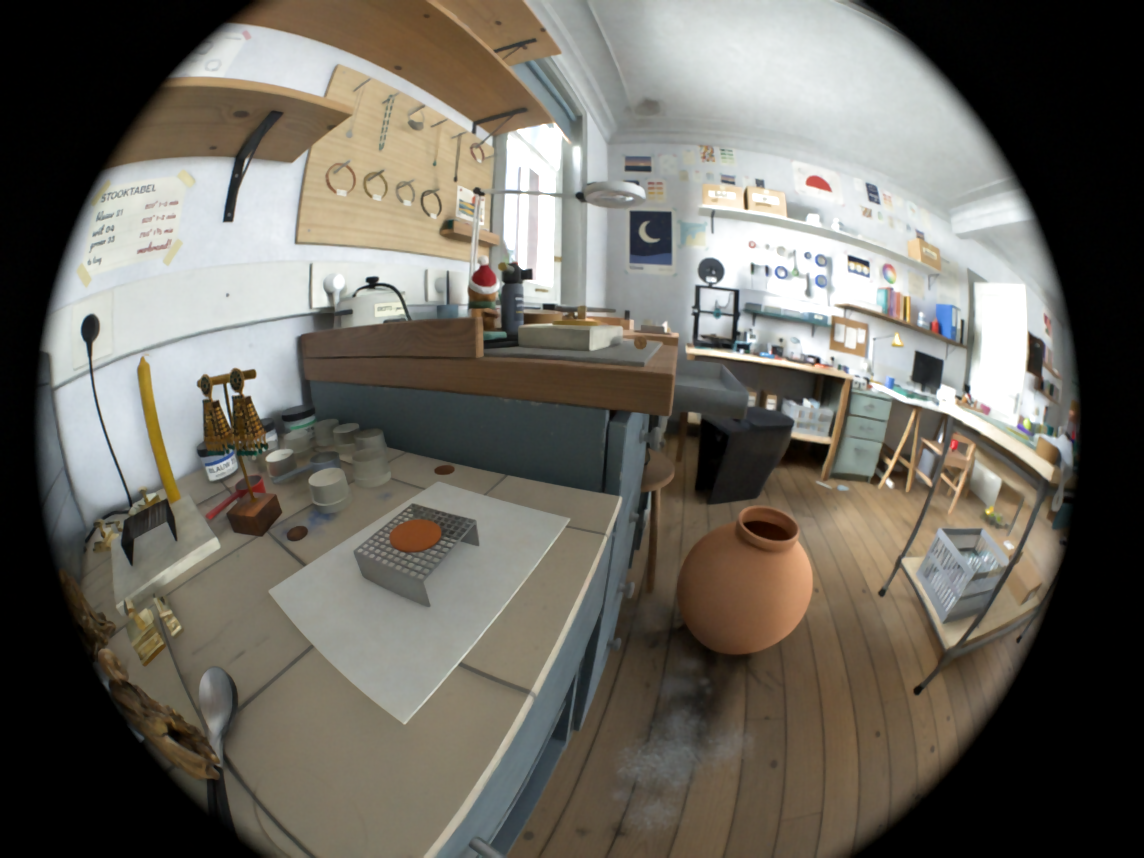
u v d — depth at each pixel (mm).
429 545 202
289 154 302
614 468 334
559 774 499
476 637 162
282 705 84
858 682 531
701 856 193
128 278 121
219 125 121
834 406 1978
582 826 344
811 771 320
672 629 972
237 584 150
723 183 2041
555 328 392
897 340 1606
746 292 2295
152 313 176
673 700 702
